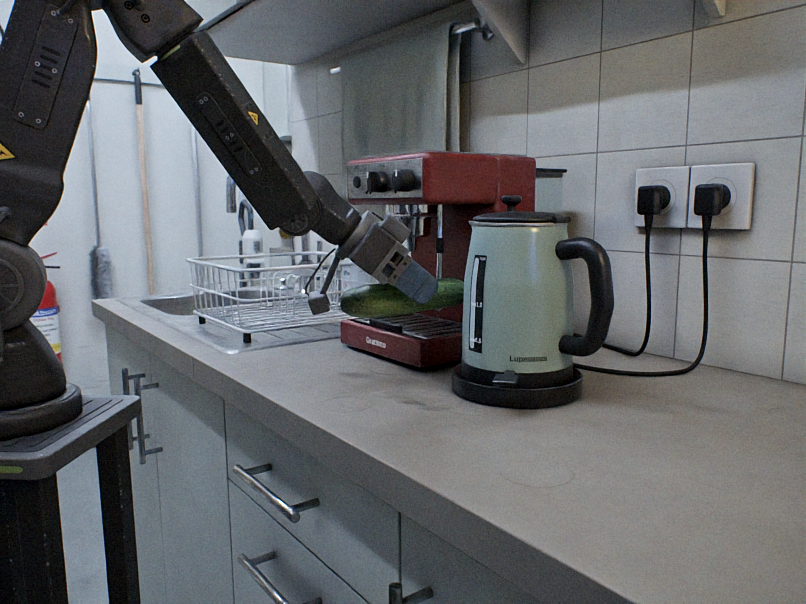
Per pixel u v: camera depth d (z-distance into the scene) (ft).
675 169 2.980
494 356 2.406
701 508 1.591
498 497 1.657
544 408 2.374
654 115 3.074
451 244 3.313
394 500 1.861
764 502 1.620
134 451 4.843
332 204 2.611
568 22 3.419
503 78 3.831
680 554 1.383
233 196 4.962
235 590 3.307
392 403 2.445
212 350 3.357
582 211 3.464
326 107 5.498
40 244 9.386
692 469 1.823
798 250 2.622
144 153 9.823
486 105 3.966
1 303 1.985
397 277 2.641
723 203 2.772
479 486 1.722
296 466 2.574
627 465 1.854
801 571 1.317
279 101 10.622
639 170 3.129
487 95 3.950
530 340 2.365
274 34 4.829
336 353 3.272
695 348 3.020
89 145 9.391
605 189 3.334
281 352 3.302
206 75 2.215
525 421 2.234
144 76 9.882
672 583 1.278
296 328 4.012
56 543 1.984
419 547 1.933
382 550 2.106
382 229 2.566
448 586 1.835
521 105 3.738
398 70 4.272
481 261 2.414
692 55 2.897
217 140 2.331
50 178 2.046
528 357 2.372
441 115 3.971
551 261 2.360
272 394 2.570
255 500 2.965
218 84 2.225
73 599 6.239
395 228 2.675
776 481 1.742
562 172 3.318
